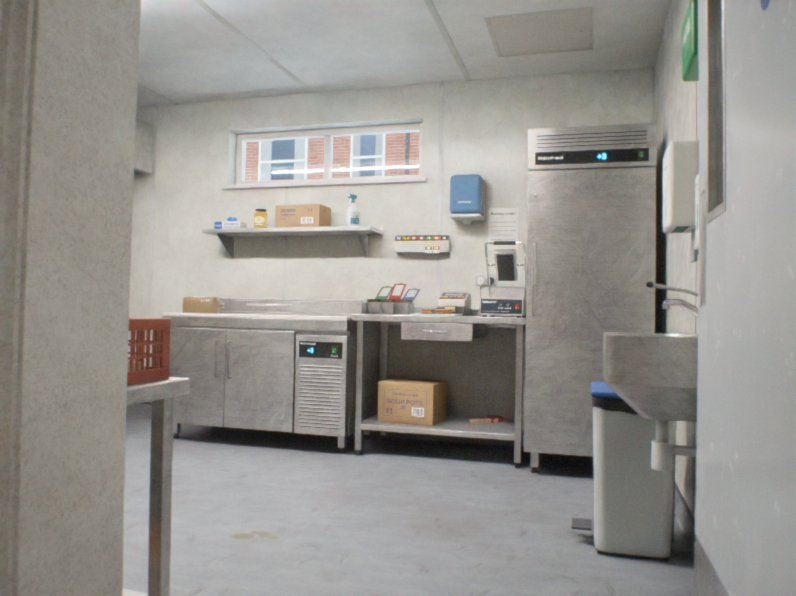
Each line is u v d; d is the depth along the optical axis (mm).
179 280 5387
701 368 1777
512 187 4659
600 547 2527
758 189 1231
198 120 5388
